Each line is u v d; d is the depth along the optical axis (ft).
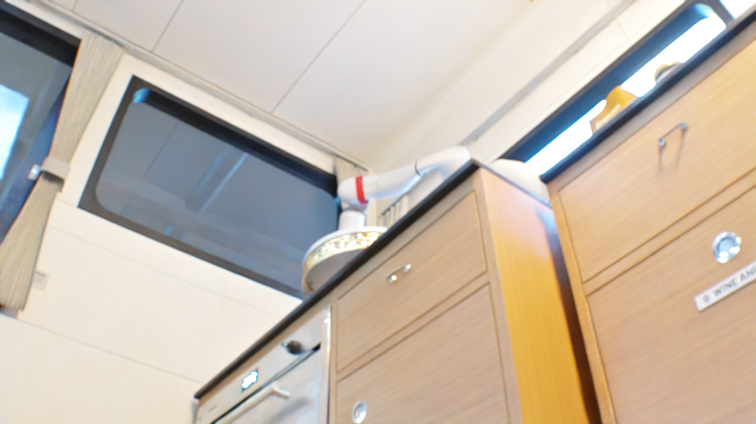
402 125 7.556
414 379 2.657
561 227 2.815
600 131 2.783
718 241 2.109
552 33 6.137
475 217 2.785
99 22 6.234
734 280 1.993
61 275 4.543
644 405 2.091
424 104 7.328
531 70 6.182
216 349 5.123
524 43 6.480
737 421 1.785
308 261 4.409
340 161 7.544
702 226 2.195
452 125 6.994
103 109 5.721
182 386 4.720
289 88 7.069
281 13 6.333
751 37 2.311
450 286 2.727
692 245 2.200
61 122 5.186
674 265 2.233
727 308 1.980
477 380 2.346
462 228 2.830
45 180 4.764
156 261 5.215
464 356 2.464
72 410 4.031
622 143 2.705
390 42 6.670
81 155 5.272
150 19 6.265
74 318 4.427
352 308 3.328
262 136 7.036
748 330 1.883
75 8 6.078
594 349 2.382
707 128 2.342
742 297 1.949
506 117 6.212
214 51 6.630
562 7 6.172
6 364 3.890
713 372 1.926
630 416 2.118
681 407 1.969
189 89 6.675
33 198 4.630
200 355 4.989
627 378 2.199
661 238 2.332
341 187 5.911
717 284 2.049
